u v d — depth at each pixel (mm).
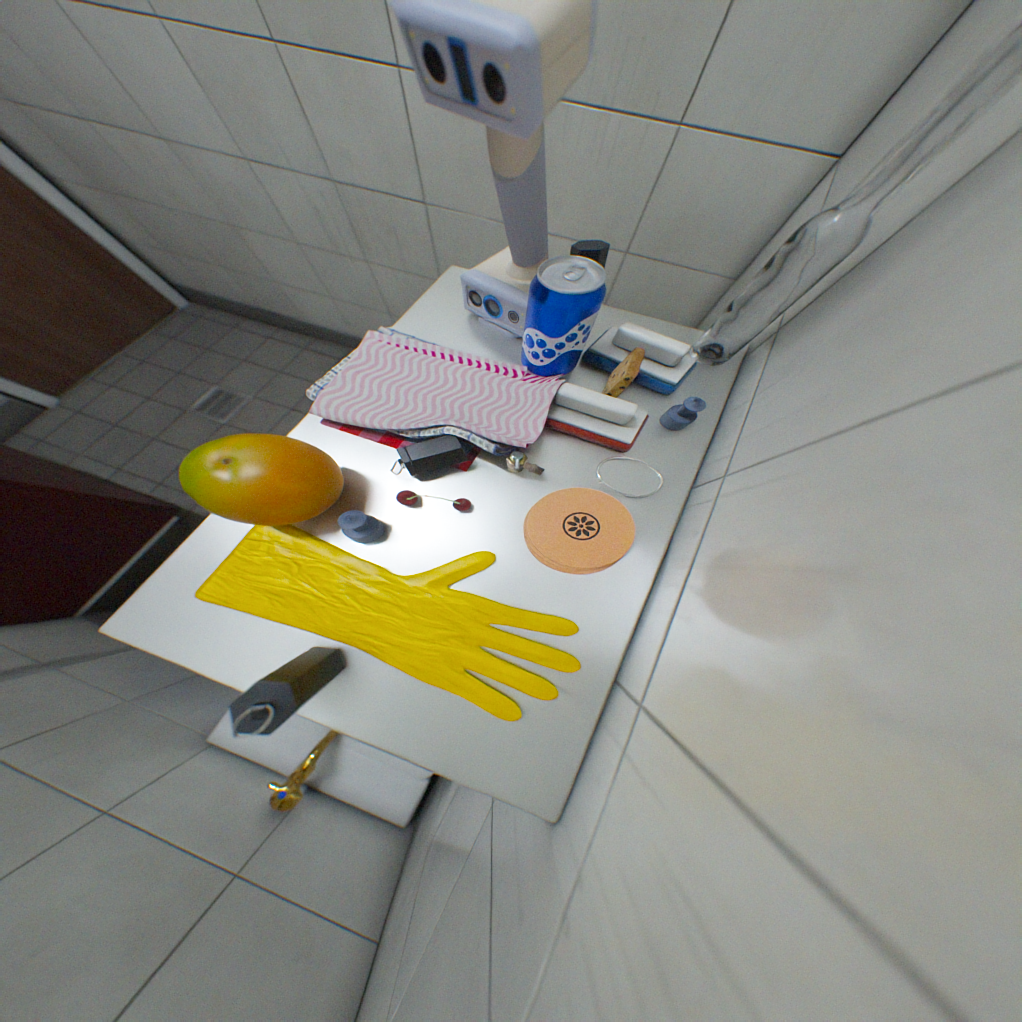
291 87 582
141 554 989
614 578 274
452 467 307
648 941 125
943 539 109
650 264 667
